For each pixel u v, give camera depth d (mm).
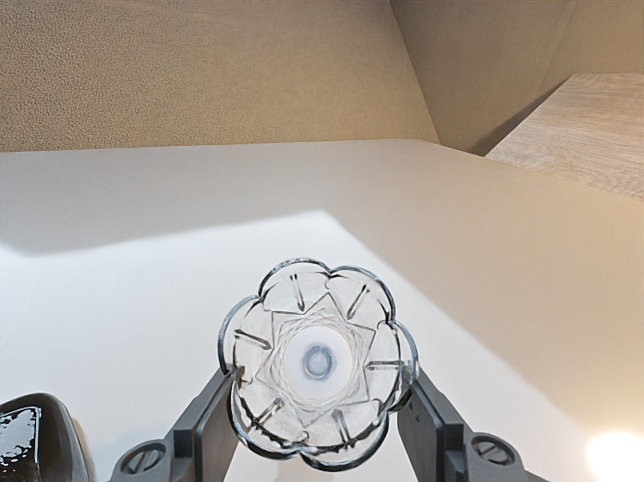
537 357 262
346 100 1994
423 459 85
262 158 784
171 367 223
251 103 1660
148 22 1506
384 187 653
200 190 546
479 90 1973
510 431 202
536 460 187
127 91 1380
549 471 183
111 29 1416
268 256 369
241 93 1647
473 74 1987
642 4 1272
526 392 230
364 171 755
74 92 1281
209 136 1504
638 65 1318
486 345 269
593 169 1171
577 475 182
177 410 196
